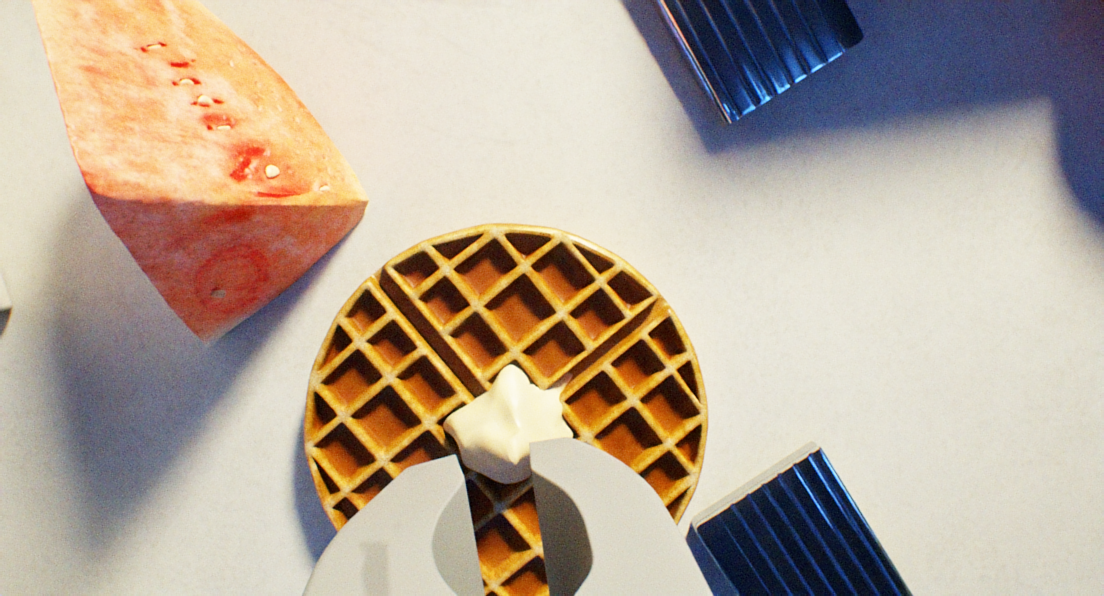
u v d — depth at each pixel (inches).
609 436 9.43
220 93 7.65
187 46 7.55
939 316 9.87
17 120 9.10
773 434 10.00
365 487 9.40
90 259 9.35
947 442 10.11
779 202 9.59
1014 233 9.77
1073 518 10.33
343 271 9.49
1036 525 10.32
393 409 9.28
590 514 4.27
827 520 9.81
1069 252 9.83
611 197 9.50
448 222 9.46
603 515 4.23
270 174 7.76
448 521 4.82
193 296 8.05
